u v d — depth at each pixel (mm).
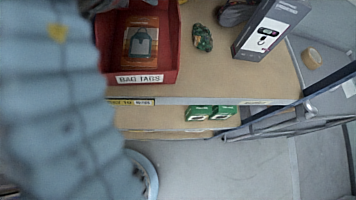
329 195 1265
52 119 51
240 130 1201
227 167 1238
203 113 624
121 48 362
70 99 60
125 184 80
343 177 1367
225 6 356
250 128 839
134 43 359
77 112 62
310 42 681
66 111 58
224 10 357
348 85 643
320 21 590
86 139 65
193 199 1115
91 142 66
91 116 67
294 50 624
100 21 257
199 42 376
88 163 59
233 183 1199
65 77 59
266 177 1252
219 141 1302
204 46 383
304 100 402
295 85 420
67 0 63
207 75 377
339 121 831
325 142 1481
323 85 343
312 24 618
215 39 422
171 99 354
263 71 413
